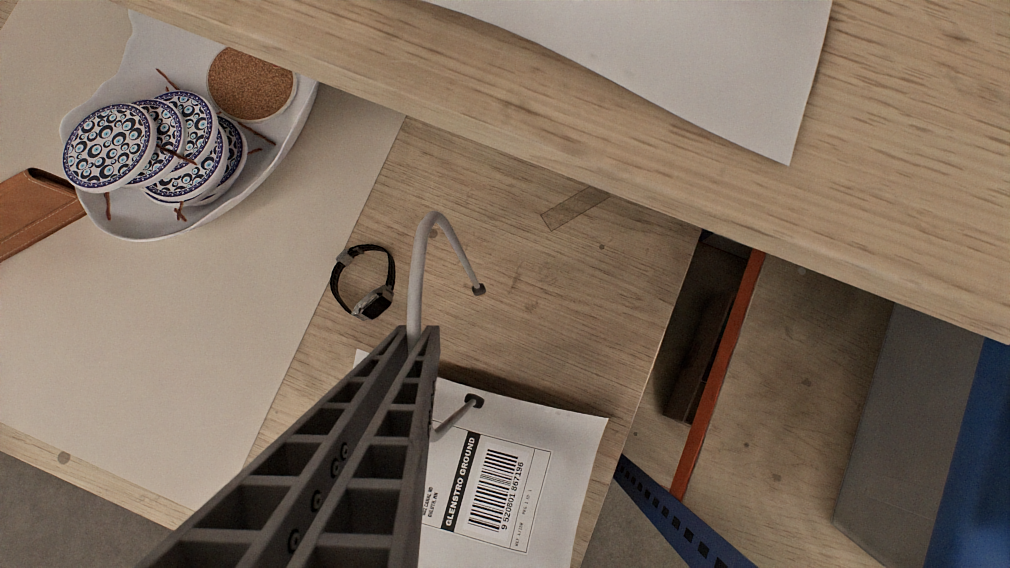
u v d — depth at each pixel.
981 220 0.152
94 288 0.620
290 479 0.092
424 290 0.616
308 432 0.112
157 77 0.615
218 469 0.585
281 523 0.082
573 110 0.159
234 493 0.090
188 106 0.567
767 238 0.157
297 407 0.597
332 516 0.084
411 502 0.087
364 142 0.644
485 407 0.547
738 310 0.579
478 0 0.157
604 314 0.609
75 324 0.613
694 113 0.155
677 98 0.155
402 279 0.618
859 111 0.158
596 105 0.159
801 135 0.157
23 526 1.437
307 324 0.610
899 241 0.151
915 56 0.160
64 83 0.662
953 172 0.154
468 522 0.499
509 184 0.635
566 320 0.608
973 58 0.160
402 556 0.075
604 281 0.615
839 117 0.157
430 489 0.502
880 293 0.163
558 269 0.618
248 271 0.621
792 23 0.153
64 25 0.674
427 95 0.160
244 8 0.166
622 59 0.155
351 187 0.635
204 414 0.595
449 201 0.633
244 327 0.610
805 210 0.153
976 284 0.149
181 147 0.545
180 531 0.080
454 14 0.164
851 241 0.151
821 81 0.159
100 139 0.545
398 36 0.163
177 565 0.079
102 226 0.564
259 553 0.076
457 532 0.498
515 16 0.156
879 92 0.158
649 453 0.944
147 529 1.432
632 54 0.155
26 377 0.604
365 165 0.639
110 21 0.675
